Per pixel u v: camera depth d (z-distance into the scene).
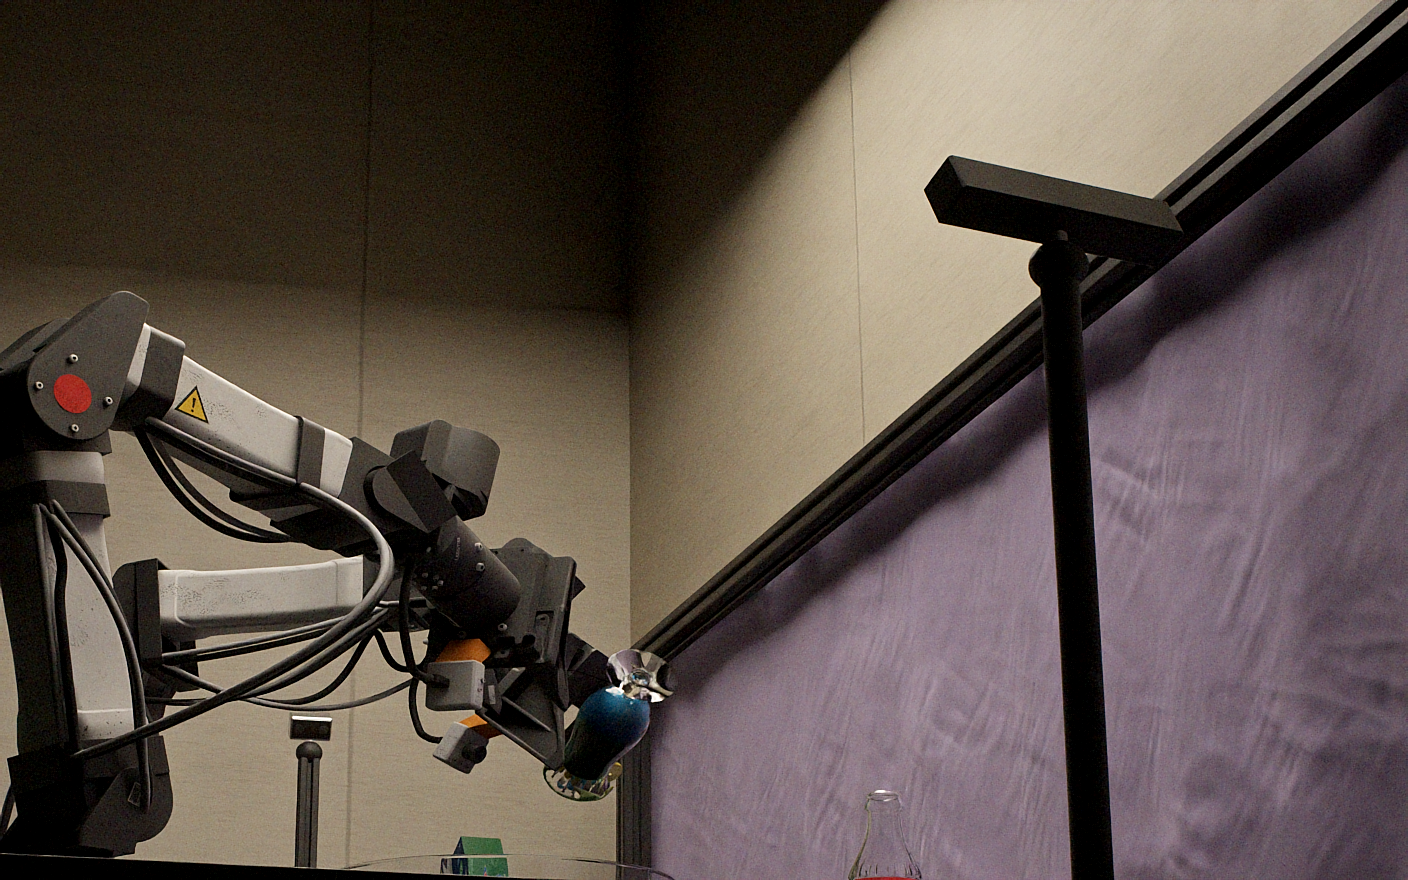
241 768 2.849
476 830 2.890
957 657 1.897
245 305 2.998
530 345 3.065
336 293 3.027
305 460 1.571
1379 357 1.355
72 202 2.984
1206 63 1.717
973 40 2.117
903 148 2.257
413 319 3.040
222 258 3.007
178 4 3.083
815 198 2.475
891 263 2.266
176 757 2.836
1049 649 1.732
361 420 2.991
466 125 3.126
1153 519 1.601
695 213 2.865
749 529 2.598
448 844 2.879
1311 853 1.379
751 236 2.662
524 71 3.164
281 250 3.027
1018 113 2.018
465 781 2.903
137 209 3.000
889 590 2.045
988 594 1.854
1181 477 1.562
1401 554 1.322
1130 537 1.634
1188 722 1.527
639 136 3.119
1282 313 1.455
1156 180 1.779
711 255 2.794
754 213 2.657
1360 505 1.368
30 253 2.956
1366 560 1.359
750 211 2.671
